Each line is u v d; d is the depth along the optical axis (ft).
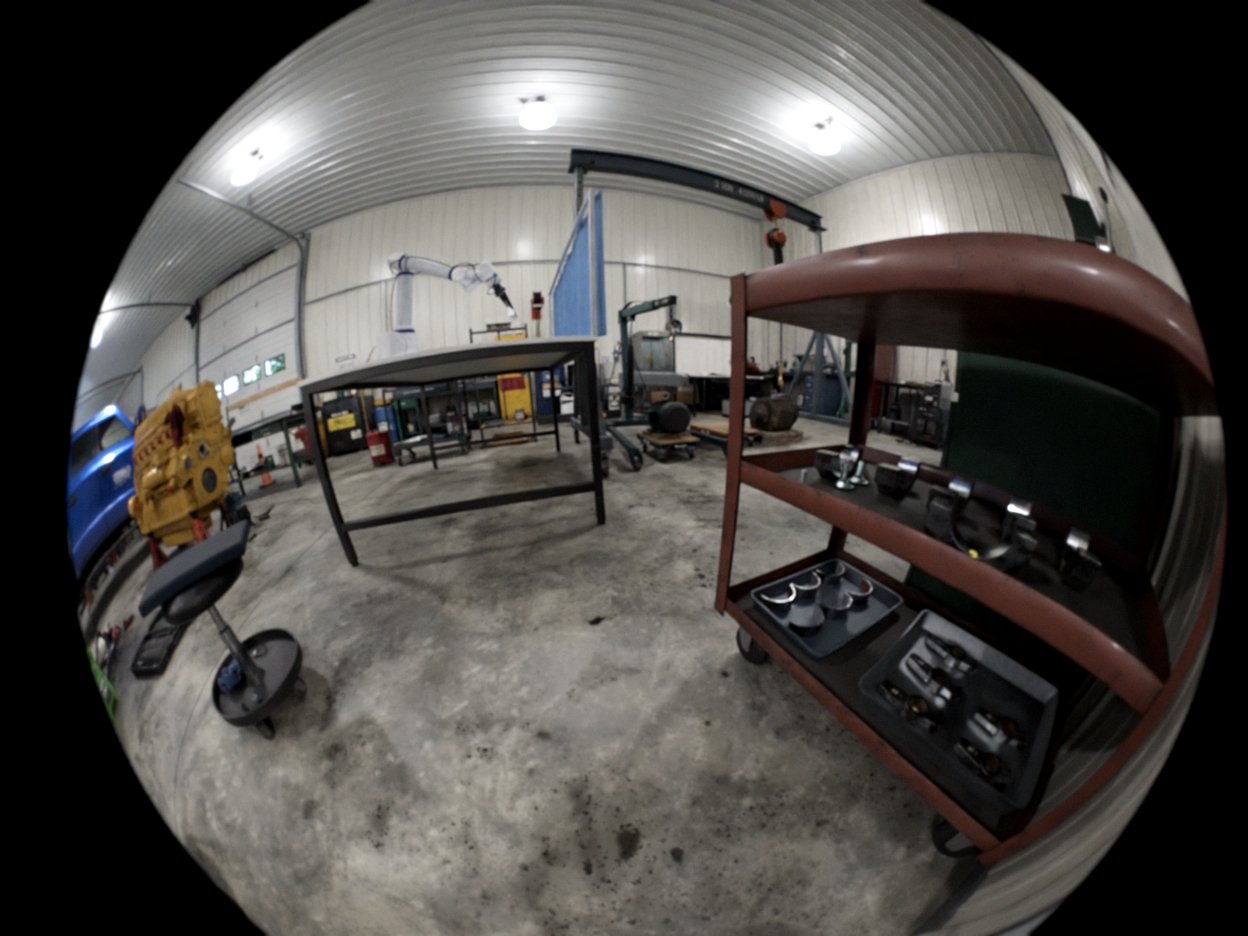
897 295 0.863
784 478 1.624
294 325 10.968
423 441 9.875
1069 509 1.043
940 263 0.630
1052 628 0.465
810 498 1.481
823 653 1.765
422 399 8.051
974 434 1.774
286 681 1.371
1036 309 0.430
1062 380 0.936
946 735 1.070
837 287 1.051
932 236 0.604
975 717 1.063
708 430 10.287
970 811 0.588
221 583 0.989
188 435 2.430
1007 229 4.913
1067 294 0.256
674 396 19.989
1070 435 0.971
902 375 13.619
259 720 0.966
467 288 5.198
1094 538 0.739
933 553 0.926
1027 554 0.716
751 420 10.898
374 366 3.026
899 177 8.414
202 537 3.018
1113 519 0.647
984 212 5.493
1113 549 0.576
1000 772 0.643
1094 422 0.743
